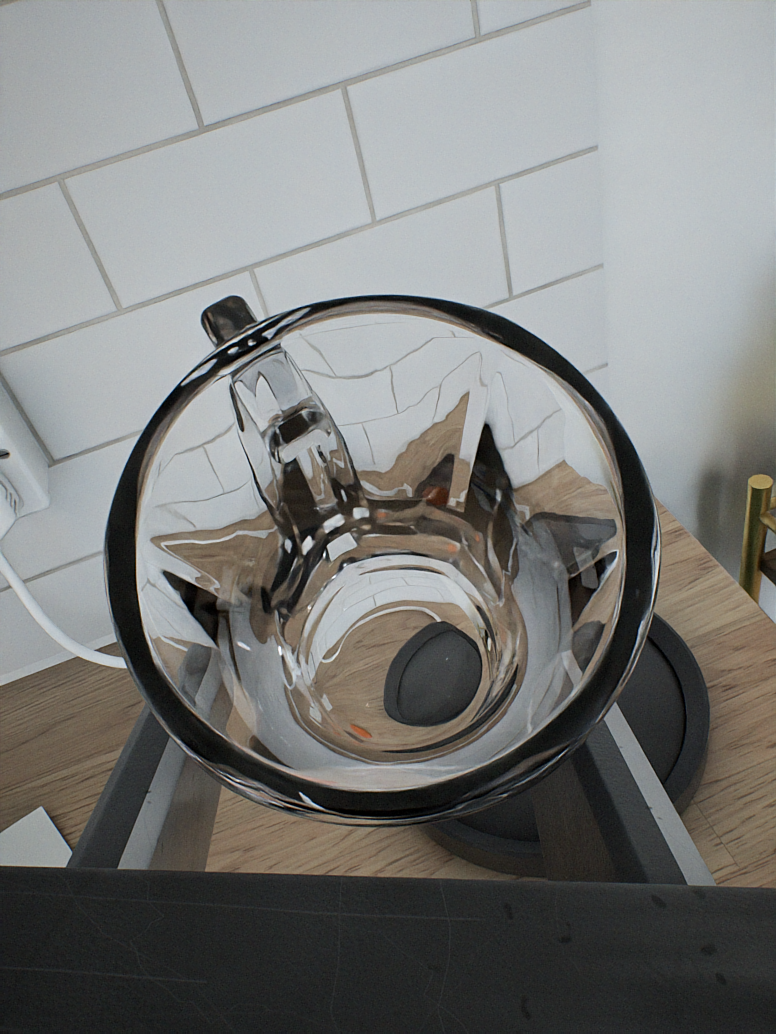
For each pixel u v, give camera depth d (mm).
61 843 485
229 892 69
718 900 71
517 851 404
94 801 504
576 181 501
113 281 455
